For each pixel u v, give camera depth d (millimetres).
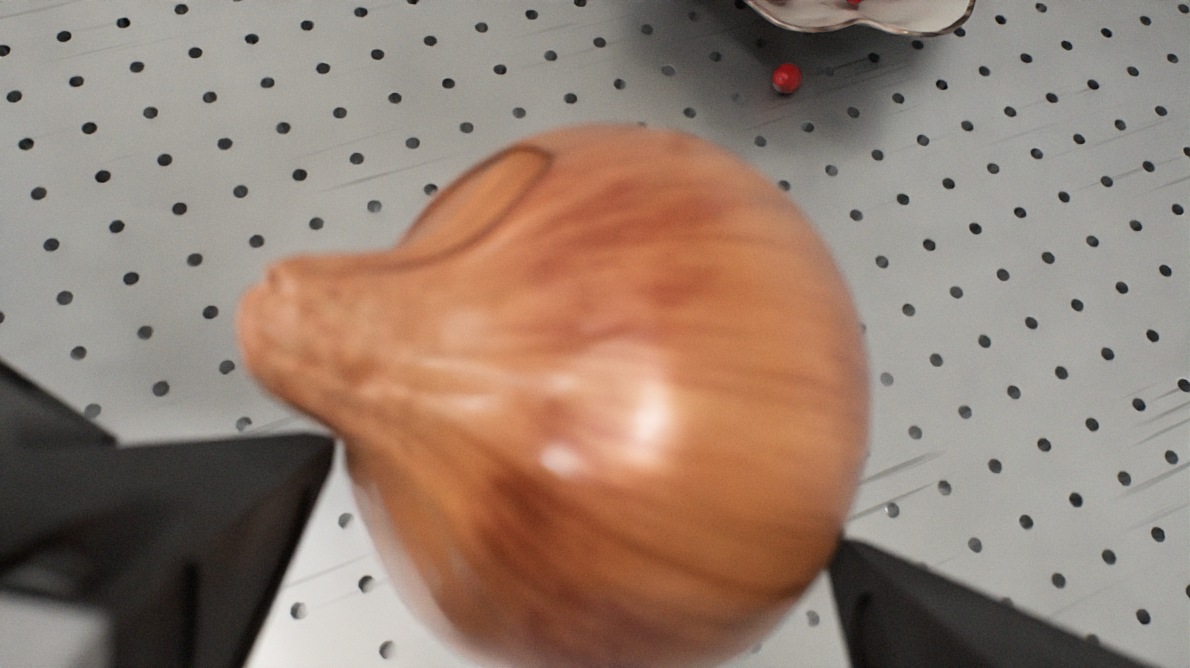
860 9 443
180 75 408
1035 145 444
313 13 427
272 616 333
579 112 423
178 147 395
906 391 391
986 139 442
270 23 422
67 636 51
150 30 414
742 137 428
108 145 392
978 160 437
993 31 466
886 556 116
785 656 347
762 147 427
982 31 466
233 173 393
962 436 386
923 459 381
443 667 333
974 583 365
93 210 381
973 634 90
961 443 385
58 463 83
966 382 395
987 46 463
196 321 369
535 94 424
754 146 427
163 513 76
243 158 396
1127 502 384
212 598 74
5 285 365
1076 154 445
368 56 422
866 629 110
